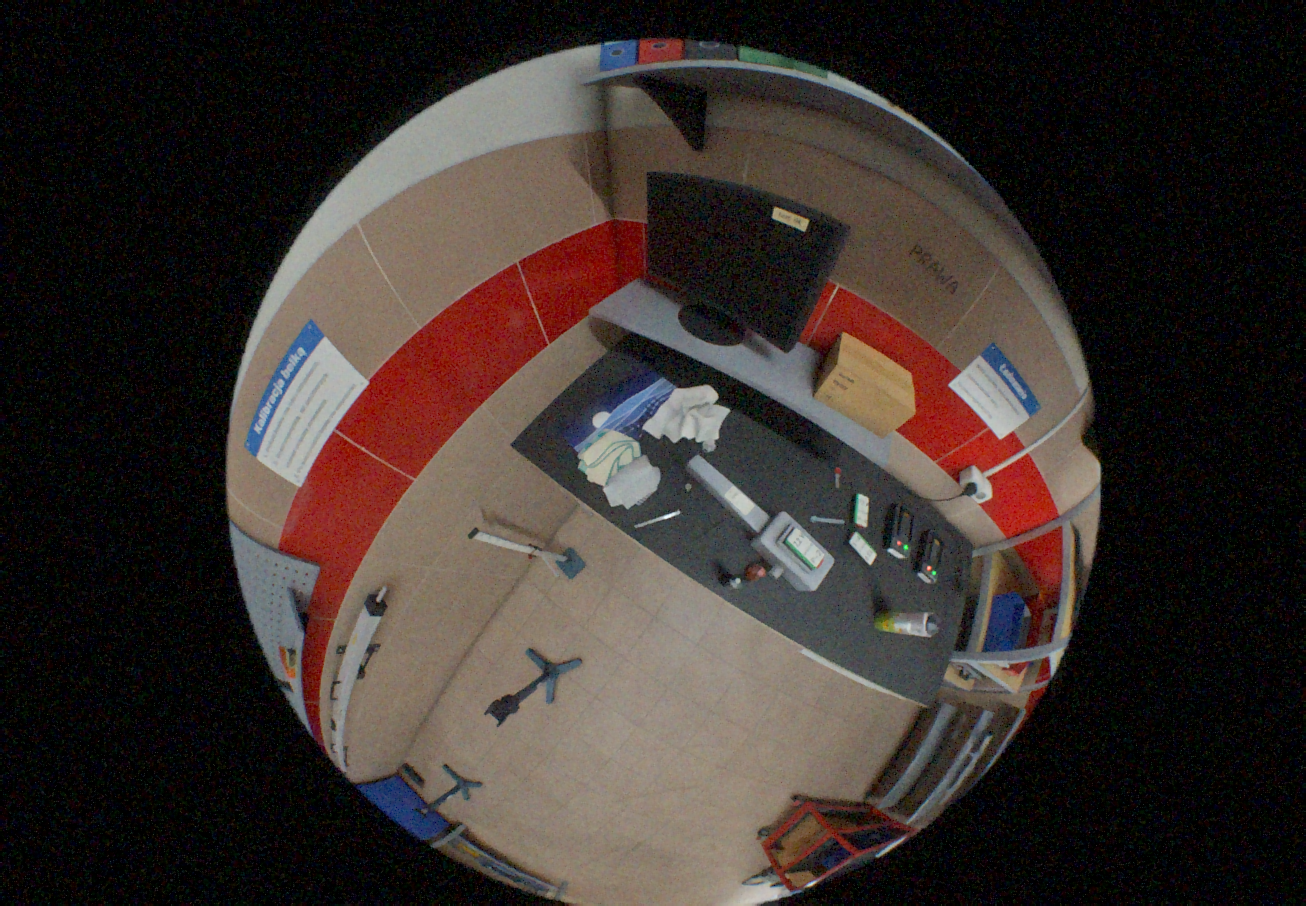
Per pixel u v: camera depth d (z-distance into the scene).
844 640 0.562
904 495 0.737
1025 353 0.199
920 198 0.177
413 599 0.699
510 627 1.312
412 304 0.341
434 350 0.449
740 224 0.372
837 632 0.572
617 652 1.291
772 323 0.493
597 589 1.433
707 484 0.696
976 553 0.641
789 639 0.575
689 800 0.885
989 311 0.232
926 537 0.644
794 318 0.444
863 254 0.369
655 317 0.678
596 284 0.760
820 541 0.677
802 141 0.224
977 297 0.238
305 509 0.261
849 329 0.535
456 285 0.402
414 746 0.804
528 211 0.409
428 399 0.500
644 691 1.203
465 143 0.158
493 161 0.243
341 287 0.176
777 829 0.637
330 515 0.336
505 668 1.206
